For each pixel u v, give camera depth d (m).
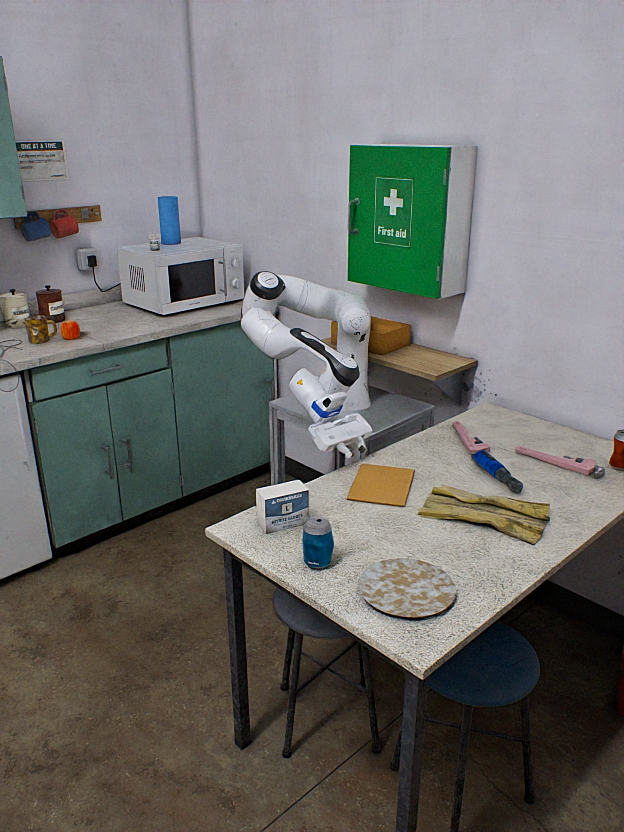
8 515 2.691
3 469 2.625
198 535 3.116
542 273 2.316
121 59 3.097
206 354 3.131
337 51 2.682
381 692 2.251
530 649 1.774
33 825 1.827
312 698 2.228
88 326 2.969
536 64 2.144
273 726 2.125
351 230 2.651
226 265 3.246
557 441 2.260
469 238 2.475
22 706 2.202
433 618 1.452
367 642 1.413
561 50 2.079
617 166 2.052
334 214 2.923
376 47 2.548
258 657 2.401
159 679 2.307
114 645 2.459
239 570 1.818
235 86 3.150
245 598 2.700
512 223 2.346
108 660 2.390
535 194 2.259
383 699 2.224
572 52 2.057
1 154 2.589
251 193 3.269
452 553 1.672
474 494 1.933
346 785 1.935
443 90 2.398
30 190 2.986
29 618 2.595
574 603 2.574
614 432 2.284
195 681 2.298
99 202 3.212
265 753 2.034
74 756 2.027
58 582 2.799
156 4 3.135
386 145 2.452
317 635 1.840
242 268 3.315
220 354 3.186
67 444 2.780
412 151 2.355
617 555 2.397
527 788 1.865
